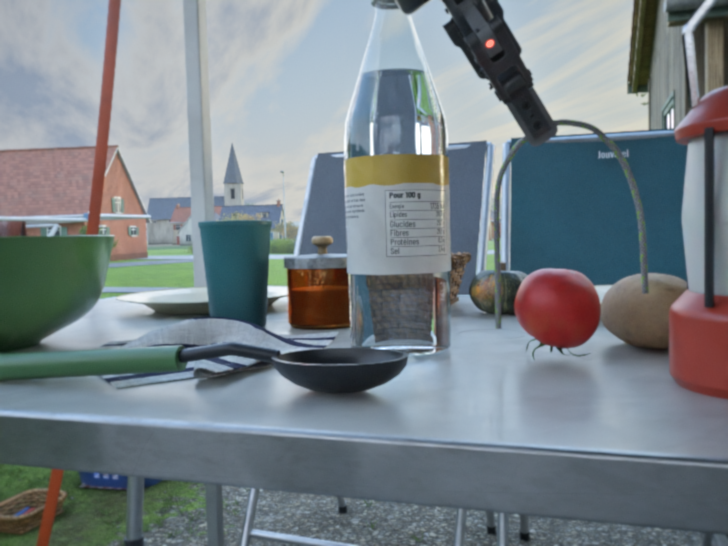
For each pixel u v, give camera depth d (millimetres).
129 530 1082
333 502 2062
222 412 372
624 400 375
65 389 441
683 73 4995
